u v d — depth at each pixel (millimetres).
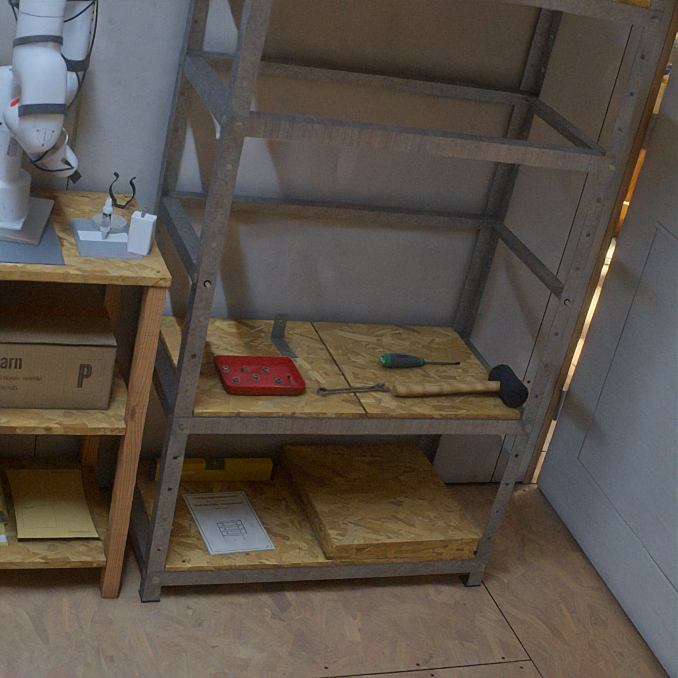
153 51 2424
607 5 2246
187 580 2597
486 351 3078
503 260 2958
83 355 2341
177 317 2717
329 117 2624
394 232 2820
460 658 2658
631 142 2911
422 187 2785
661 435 2820
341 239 2783
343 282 2841
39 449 2792
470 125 2746
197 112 2521
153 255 2315
